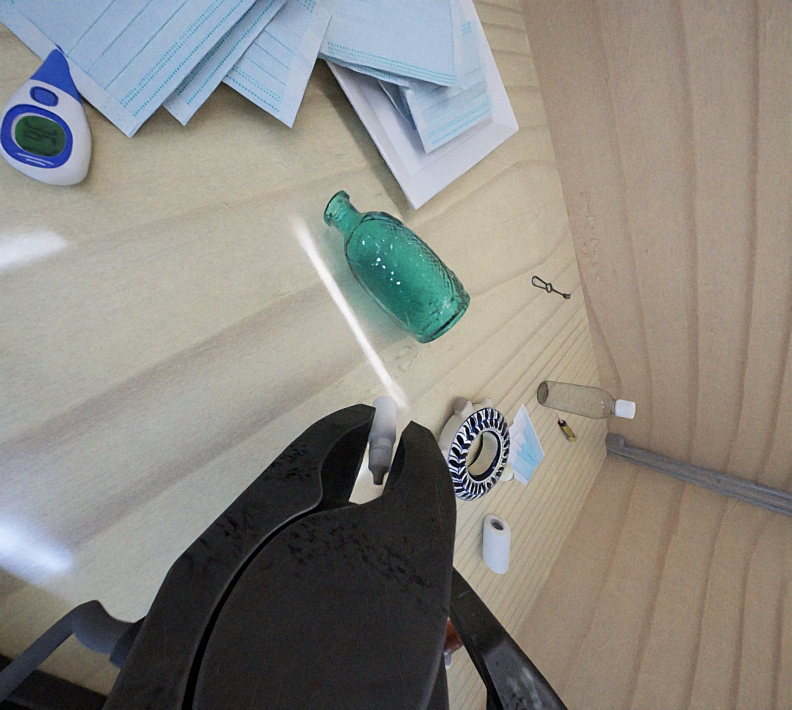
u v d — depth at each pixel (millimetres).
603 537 503
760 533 390
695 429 467
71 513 133
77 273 131
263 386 186
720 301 347
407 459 86
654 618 374
